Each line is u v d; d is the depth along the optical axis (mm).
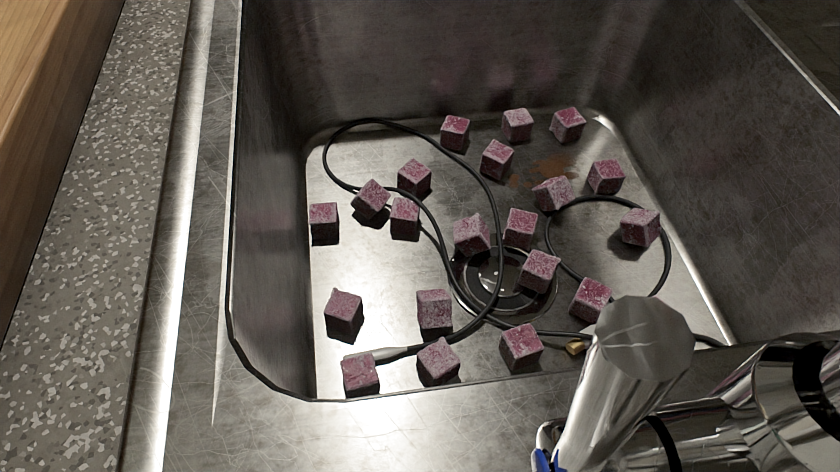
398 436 209
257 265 303
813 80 344
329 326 425
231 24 372
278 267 359
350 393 380
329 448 206
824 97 336
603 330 87
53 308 243
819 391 133
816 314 351
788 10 400
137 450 203
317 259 466
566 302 443
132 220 273
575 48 532
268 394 218
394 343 420
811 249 352
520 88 558
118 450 207
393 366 409
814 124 343
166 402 216
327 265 463
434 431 210
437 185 518
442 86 542
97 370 226
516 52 526
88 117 318
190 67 341
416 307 439
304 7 461
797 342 146
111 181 289
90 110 322
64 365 227
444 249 459
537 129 565
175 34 368
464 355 415
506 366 410
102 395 220
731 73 408
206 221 270
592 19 511
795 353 142
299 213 487
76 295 247
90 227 270
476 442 208
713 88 428
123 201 281
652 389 84
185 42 358
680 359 83
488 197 509
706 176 443
